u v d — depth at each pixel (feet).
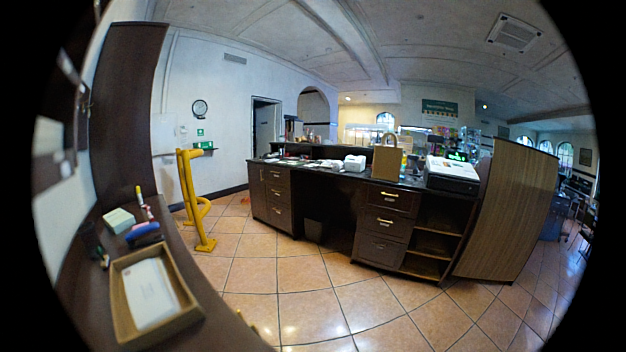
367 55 8.740
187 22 3.964
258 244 5.348
